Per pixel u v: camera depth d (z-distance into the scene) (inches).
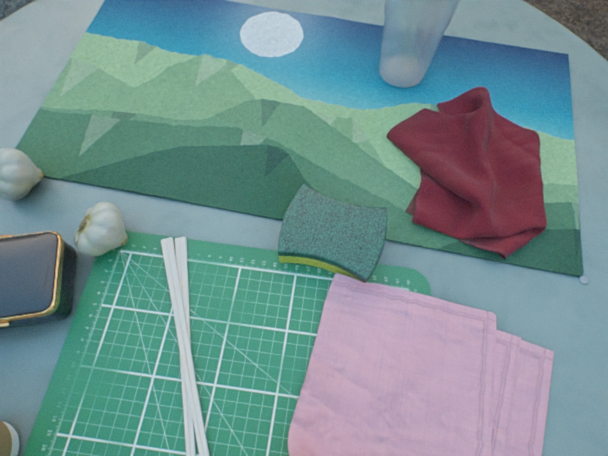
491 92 18.51
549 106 18.26
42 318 13.48
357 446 12.54
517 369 13.74
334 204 14.82
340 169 16.72
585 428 13.13
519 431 12.98
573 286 15.03
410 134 16.89
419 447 12.56
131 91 18.09
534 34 20.21
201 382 13.35
